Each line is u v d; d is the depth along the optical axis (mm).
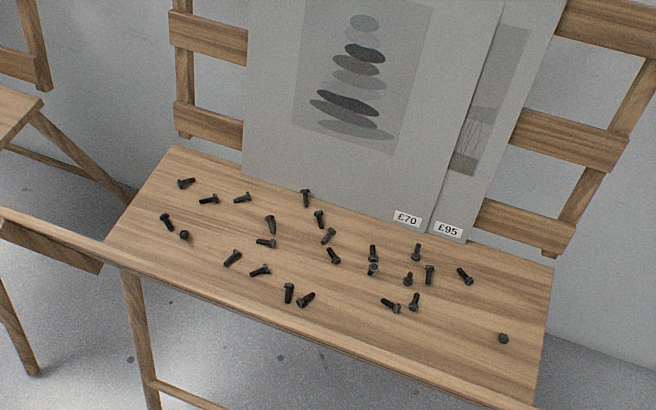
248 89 757
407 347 700
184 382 1219
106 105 1233
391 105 697
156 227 791
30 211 1462
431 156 719
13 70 916
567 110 785
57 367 1230
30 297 1323
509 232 765
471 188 730
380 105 702
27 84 1289
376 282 751
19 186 1507
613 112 759
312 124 754
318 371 1241
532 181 924
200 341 1273
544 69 746
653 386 1243
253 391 1212
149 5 930
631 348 1223
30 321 1289
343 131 743
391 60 663
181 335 1280
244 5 853
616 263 1011
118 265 620
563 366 1263
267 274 754
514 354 699
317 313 723
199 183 838
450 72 647
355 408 1198
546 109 797
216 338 1278
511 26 598
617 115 641
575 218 730
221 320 1304
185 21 746
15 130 898
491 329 717
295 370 1241
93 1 974
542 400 1218
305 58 701
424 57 647
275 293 738
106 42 1053
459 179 729
